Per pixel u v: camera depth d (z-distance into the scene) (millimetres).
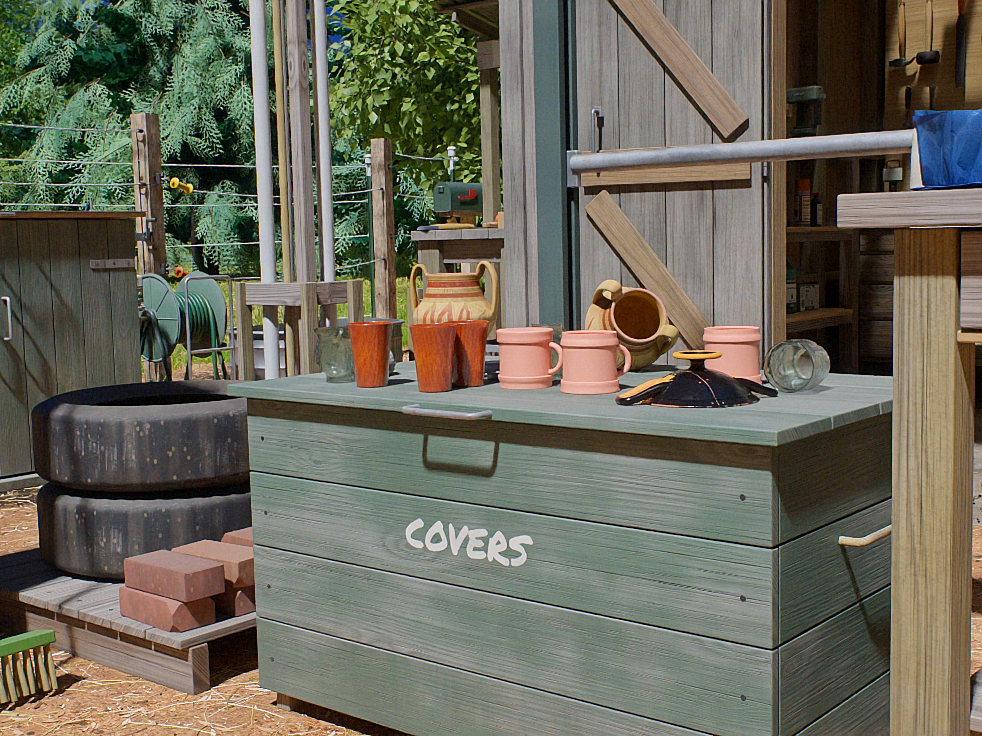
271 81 27615
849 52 6477
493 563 1873
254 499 2211
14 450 4401
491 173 8739
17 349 4392
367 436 2017
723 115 3792
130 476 2661
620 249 3987
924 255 1400
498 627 1878
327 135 3330
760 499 1581
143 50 27706
